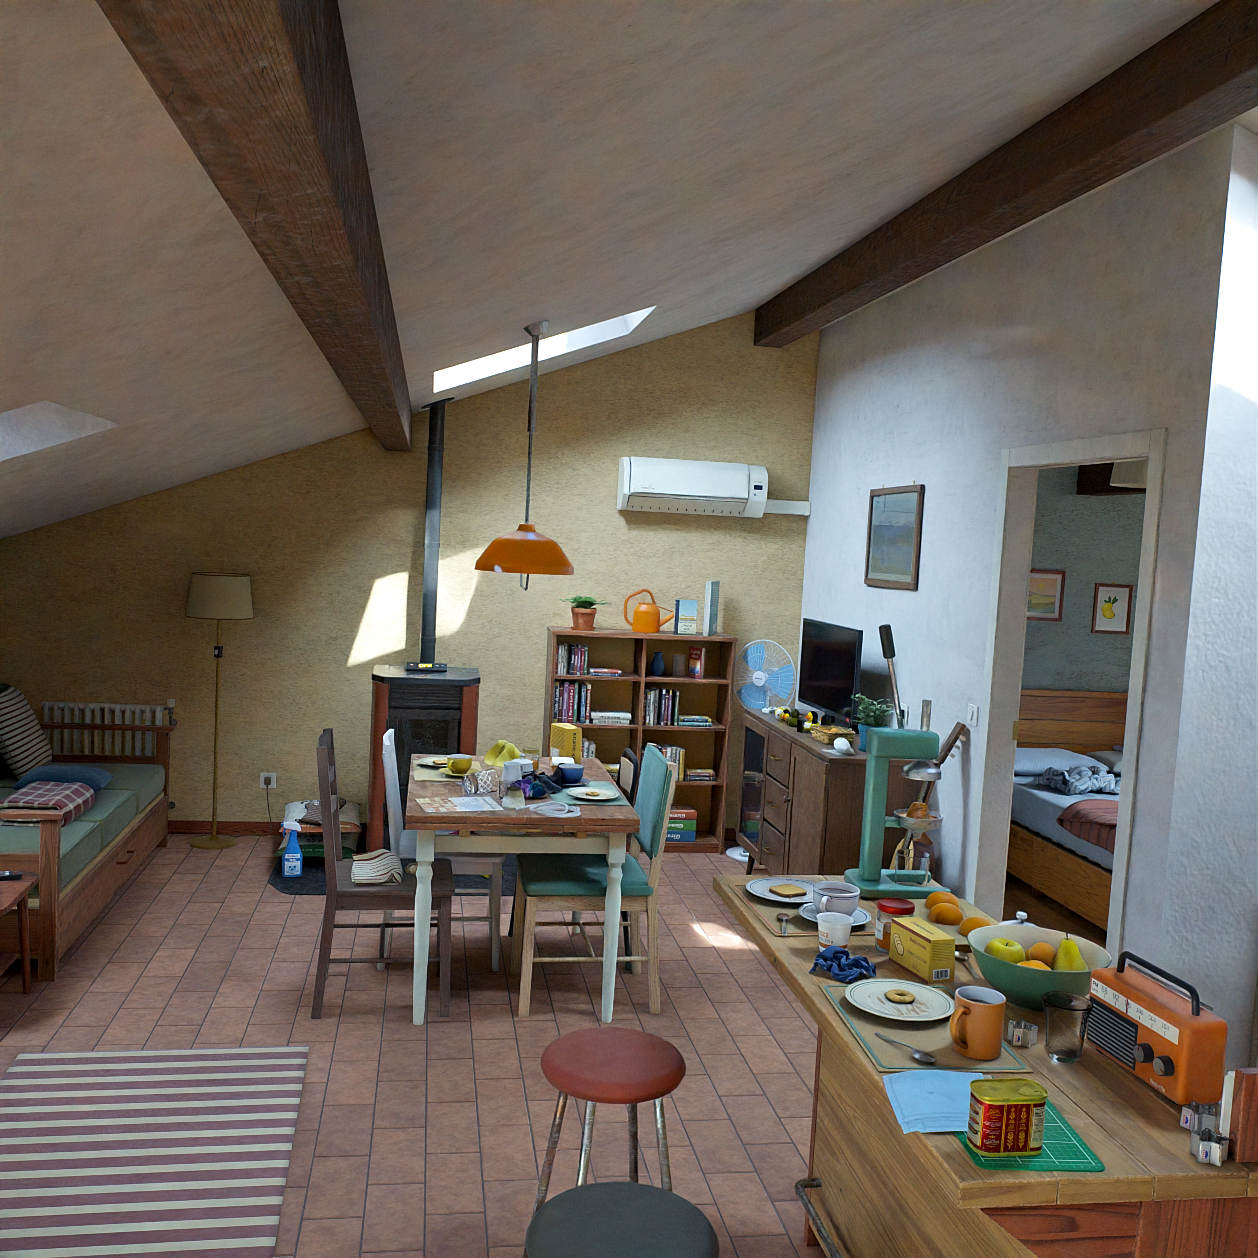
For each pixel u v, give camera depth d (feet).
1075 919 19.201
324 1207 10.036
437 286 10.567
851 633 18.303
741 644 22.727
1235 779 11.414
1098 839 18.450
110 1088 11.848
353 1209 10.030
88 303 7.568
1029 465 14.322
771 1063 13.282
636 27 5.774
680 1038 13.814
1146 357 12.035
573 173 8.152
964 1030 6.360
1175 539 11.446
